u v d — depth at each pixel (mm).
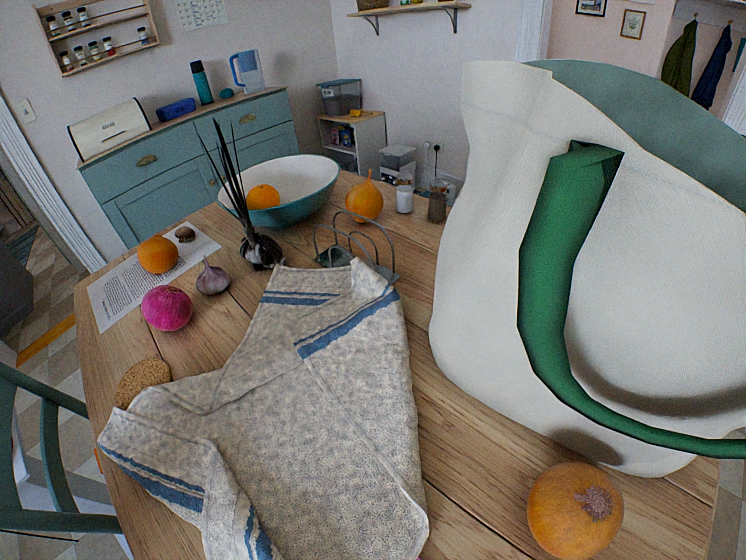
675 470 193
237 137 1439
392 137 2167
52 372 1181
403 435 278
